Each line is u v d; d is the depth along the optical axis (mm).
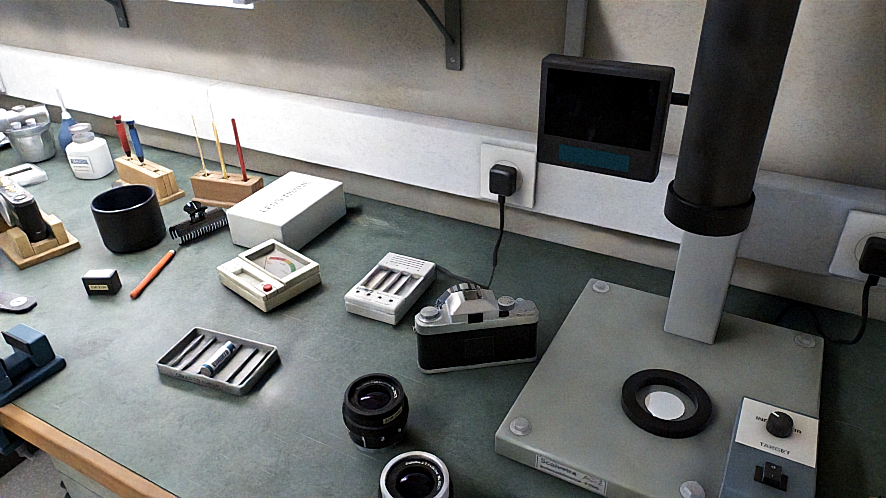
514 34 865
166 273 948
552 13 827
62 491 1657
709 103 469
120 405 719
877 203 708
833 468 620
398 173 1020
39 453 1766
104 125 1431
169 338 818
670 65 787
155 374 761
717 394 669
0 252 1013
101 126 1439
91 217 1105
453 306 719
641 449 611
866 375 726
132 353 795
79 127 1220
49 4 1320
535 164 884
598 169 625
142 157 1152
